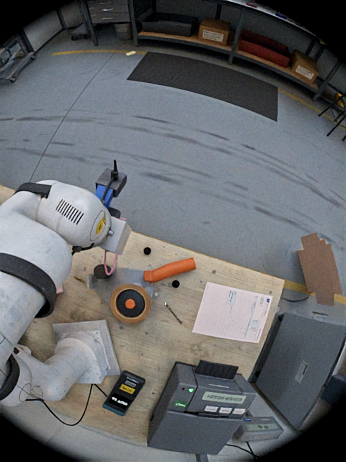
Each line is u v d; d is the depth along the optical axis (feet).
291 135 5.583
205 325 1.906
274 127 5.622
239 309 1.926
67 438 1.315
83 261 2.023
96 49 6.477
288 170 5.353
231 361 1.829
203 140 5.501
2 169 5.475
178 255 2.028
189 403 1.324
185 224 5.096
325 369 2.194
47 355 1.836
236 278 1.983
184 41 5.685
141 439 1.629
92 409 1.715
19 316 0.501
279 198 5.202
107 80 6.014
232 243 5.006
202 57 6.243
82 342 1.599
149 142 5.497
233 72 6.049
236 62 6.223
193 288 1.973
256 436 1.712
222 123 5.614
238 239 5.022
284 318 4.265
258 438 1.699
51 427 1.381
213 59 6.227
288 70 5.450
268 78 6.085
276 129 5.610
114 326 1.911
